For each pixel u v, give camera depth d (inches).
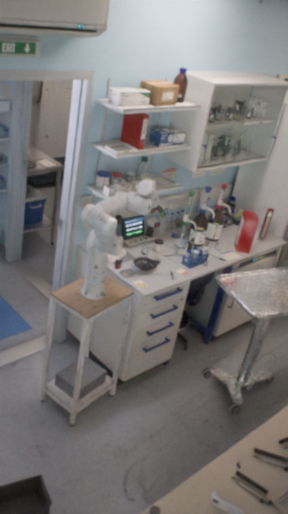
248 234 160.75
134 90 130.23
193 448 137.83
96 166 142.42
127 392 152.14
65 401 137.16
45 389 140.61
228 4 147.23
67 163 140.33
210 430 144.38
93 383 140.92
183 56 145.00
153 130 142.18
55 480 122.55
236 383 157.17
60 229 149.91
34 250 214.68
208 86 140.17
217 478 87.71
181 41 141.84
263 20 160.68
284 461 93.22
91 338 156.95
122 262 146.32
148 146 141.57
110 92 128.50
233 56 159.14
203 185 179.98
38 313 178.14
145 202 117.22
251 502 84.56
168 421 144.82
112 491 122.49
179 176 168.78
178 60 144.43
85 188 143.48
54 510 115.75
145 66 137.43
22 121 177.71
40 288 191.23
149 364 154.50
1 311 175.52
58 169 203.70
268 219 170.85
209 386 160.10
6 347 160.48
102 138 138.52
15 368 153.15
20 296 185.02
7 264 201.98
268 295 141.46
